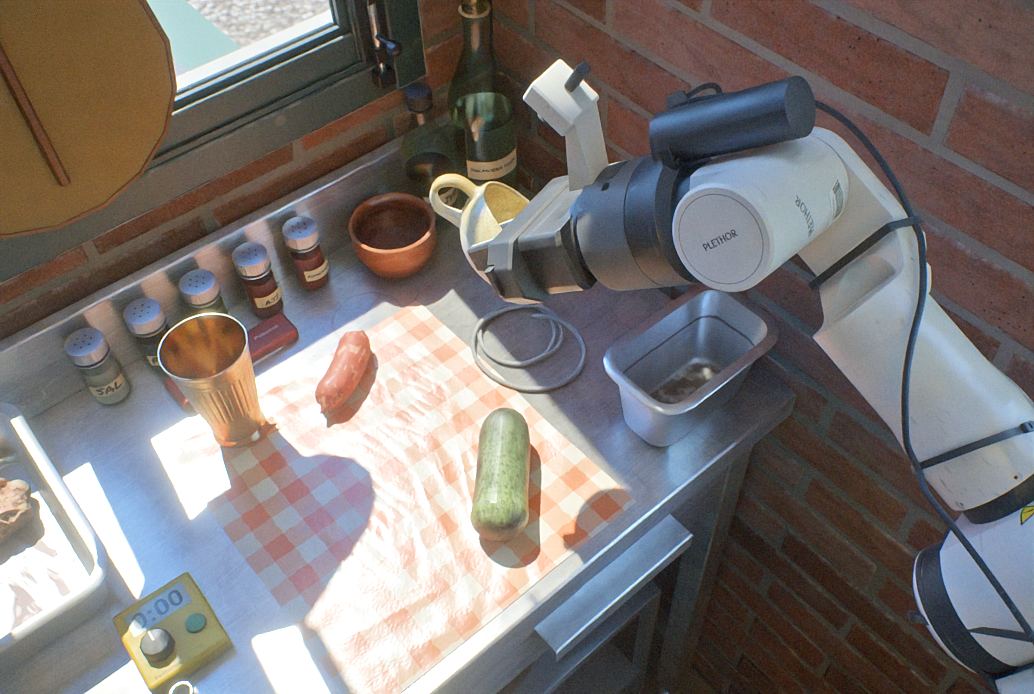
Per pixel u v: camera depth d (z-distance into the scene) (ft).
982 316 2.665
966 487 1.738
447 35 3.721
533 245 2.153
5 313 3.167
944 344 1.737
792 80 1.737
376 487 3.122
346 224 3.797
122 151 2.740
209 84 3.214
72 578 2.951
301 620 2.838
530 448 3.201
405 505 3.075
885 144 2.623
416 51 3.647
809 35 2.632
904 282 1.764
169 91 2.726
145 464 3.215
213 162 3.336
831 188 1.826
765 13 2.711
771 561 4.313
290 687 2.716
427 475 3.146
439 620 2.823
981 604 1.691
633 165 2.010
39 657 2.797
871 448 3.348
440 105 3.906
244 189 3.508
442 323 3.576
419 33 3.606
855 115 2.651
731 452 3.218
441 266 3.777
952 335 1.752
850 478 3.530
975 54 2.281
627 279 2.057
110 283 3.358
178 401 3.333
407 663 2.744
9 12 2.324
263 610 2.867
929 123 2.481
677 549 3.335
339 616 2.842
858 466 3.465
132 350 3.465
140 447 3.260
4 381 3.187
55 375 3.308
